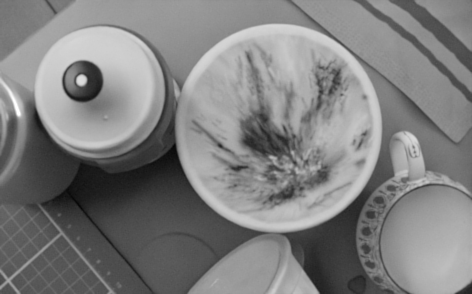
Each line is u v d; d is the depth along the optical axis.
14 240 0.434
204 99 0.334
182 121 0.334
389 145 0.439
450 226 0.429
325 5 0.441
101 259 0.433
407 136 0.384
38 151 0.314
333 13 0.440
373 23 0.439
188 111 0.334
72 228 0.434
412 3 0.438
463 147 0.439
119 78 0.285
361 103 0.334
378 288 0.435
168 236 0.437
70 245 0.434
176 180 0.438
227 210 0.332
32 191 0.346
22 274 0.433
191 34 0.442
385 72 0.439
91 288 0.433
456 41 0.437
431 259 0.428
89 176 0.439
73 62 0.265
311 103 0.334
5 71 0.441
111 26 0.310
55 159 0.353
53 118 0.289
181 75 0.441
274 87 0.335
